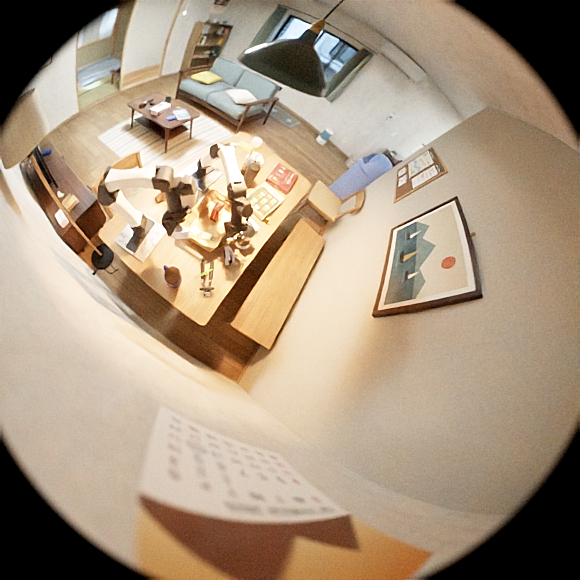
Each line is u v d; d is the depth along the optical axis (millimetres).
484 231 466
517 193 333
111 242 709
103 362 240
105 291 896
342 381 682
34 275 170
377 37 1076
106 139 1216
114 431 117
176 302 835
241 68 1604
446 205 711
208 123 1991
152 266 808
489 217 459
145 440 147
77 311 302
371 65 1623
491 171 494
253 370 1409
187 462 156
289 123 2859
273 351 1359
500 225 399
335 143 3279
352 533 88
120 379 244
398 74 1548
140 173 437
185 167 999
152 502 59
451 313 467
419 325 555
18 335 60
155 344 791
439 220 712
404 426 369
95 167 1153
